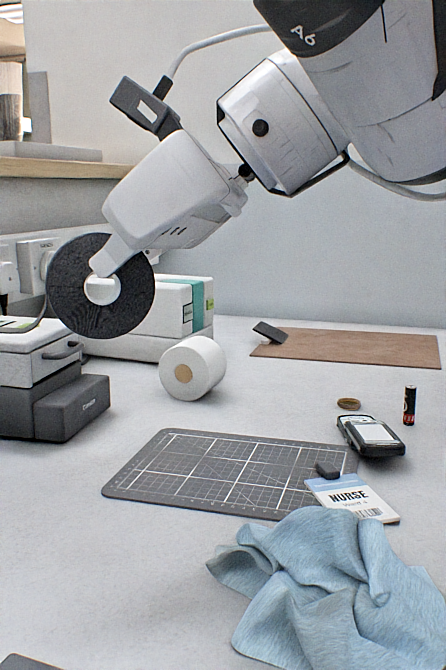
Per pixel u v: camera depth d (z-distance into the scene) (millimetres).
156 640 404
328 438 723
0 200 967
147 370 999
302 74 411
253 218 1348
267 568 454
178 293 975
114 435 739
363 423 701
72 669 380
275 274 1359
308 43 319
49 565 485
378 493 593
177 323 987
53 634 410
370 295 1298
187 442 709
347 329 1267
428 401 842
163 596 447
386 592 403
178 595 448
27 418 713
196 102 1333
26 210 1028
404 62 314
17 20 6183
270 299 1376
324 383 923
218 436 725
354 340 1161
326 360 1034
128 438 729
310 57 331
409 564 481
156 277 1088
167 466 649
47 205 1081
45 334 731
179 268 1436
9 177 984
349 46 312
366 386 907
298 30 315
